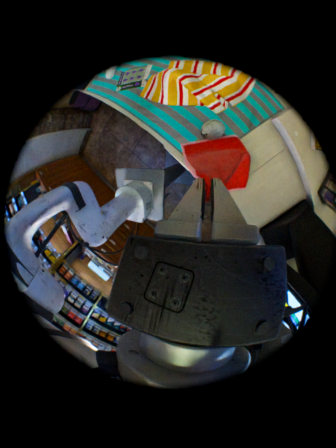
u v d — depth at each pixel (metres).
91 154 1.342
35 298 0.062
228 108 0.148
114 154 1.279
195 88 0.123
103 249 1.021
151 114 0.196
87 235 0.225
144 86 0.147
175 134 0.215
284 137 0.128
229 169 0.132
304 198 0.181
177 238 0.066
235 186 0.240
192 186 0.092
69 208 0.183
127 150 1.215
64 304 0.561
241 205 0.264
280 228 0.228
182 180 1.259
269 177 0.202
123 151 1.232
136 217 0.426
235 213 0.069
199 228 0.066
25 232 0.075
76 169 1.169
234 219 0.066
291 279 0.089
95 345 0.455
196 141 0.208
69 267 0.718
